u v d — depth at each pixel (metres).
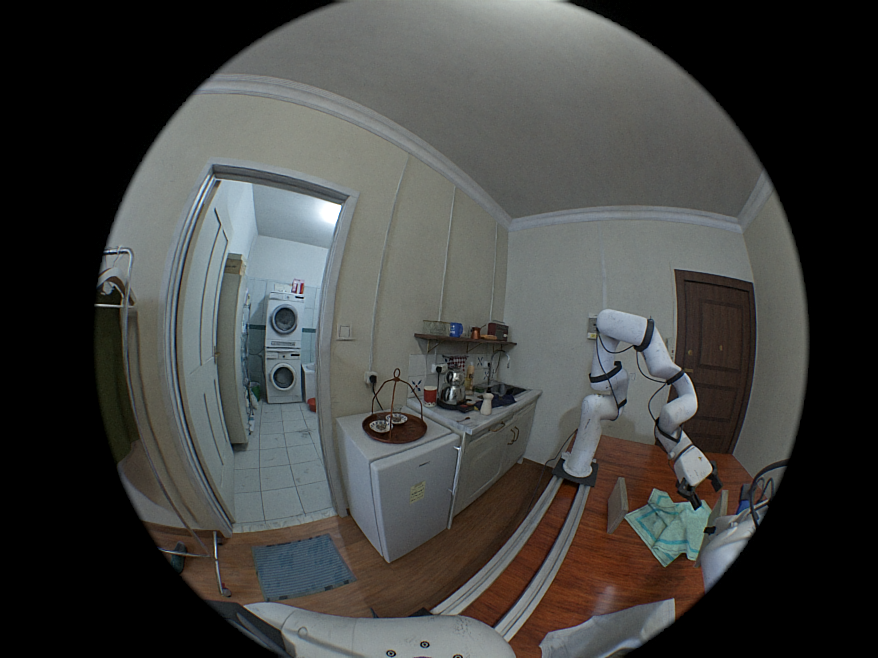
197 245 0.366
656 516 0.241
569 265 1.719
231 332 1.079
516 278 2.132
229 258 0.963
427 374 1.456
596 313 1.472
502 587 0.197
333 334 0.937
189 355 0.454
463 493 1.071
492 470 1.339
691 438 0.755
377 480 0.614
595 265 1.535
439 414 1.122
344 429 0.837
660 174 0.589
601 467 0.620
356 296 1.010
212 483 0.382
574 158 0.907
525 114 0.655
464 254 1.632
